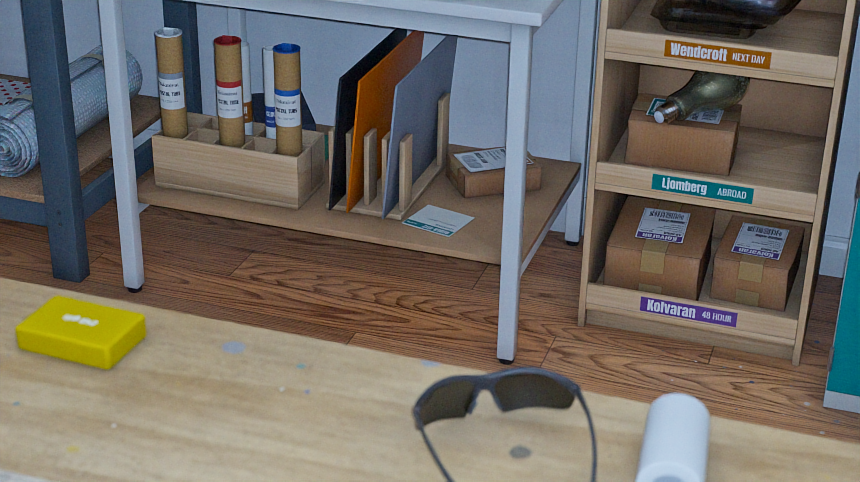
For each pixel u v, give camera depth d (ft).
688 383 9.557
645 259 9.973
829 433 9.069
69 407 4.158
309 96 11.779
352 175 9.881
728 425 4.130
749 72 9.003
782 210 9.324
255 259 11.008
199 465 3.920
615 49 9.224
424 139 10.429
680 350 9.926
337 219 10.007
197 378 4.305
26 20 9.785
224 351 4.442
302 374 4.333
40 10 9.713
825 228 10.583
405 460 3.955
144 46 12.089
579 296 10.090
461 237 9.794
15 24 12.419
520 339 10.023
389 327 10.139
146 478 3.865
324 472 3.901
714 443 4.050
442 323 10.200
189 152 10.215
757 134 10.452
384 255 11.099
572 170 10.800
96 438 4.024
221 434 4.051
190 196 10.297
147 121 11.689
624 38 9.173
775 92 10.403
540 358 9.805
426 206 10.196
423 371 4.359
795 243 10.232
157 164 10.350
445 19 8.807
